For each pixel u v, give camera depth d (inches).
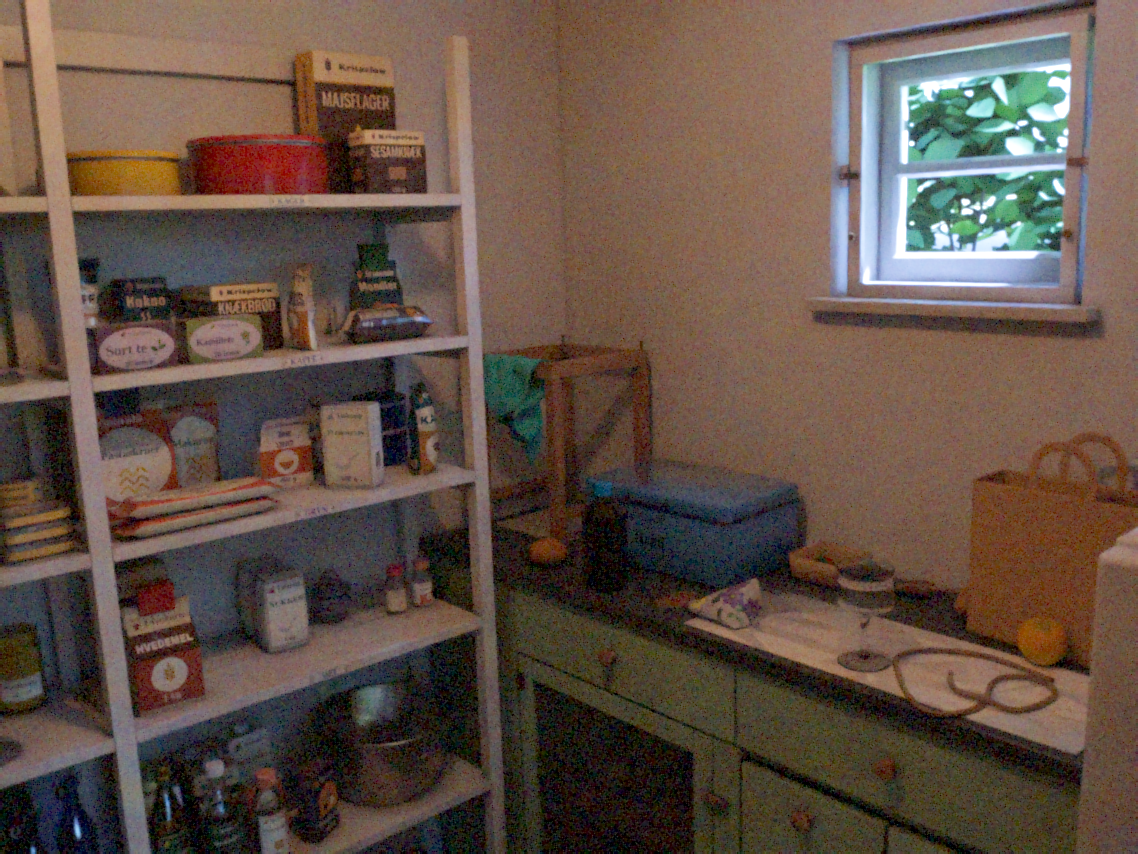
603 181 99.52
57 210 61.38
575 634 82.40
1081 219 68.83
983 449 74.86
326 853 79.80
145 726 69.07
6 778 63.18
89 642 77.98
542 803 89.87
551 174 102.65
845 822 65.06
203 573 83.43
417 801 86.88
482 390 84.30
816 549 84.77
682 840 77.20
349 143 79.95
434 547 95.04
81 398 63.60
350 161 80.22
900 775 61.46
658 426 98.98
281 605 80.39
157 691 70.73
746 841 71.76
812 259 83.30
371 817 84.66
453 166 80.81
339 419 79.19
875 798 63.06
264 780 77.11
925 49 74.66
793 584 80.97
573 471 106.44
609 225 99.81
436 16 91.70
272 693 74.81
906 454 79.61
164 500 68.86
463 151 80.28
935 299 77.04
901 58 76.23
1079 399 69.20
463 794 88.05
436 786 89.19
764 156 85.24
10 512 63.96
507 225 99.77
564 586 82.31
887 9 75.19
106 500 70.79
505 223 99.58
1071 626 64.52
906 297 78.83
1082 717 57.43
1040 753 54.15
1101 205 66.28
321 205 72.84
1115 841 45.79
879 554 82.76
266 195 70.06
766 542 82.72
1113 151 65.23
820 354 84.10
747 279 88.47
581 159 101.30
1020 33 69.46
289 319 76.75
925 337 76.95
